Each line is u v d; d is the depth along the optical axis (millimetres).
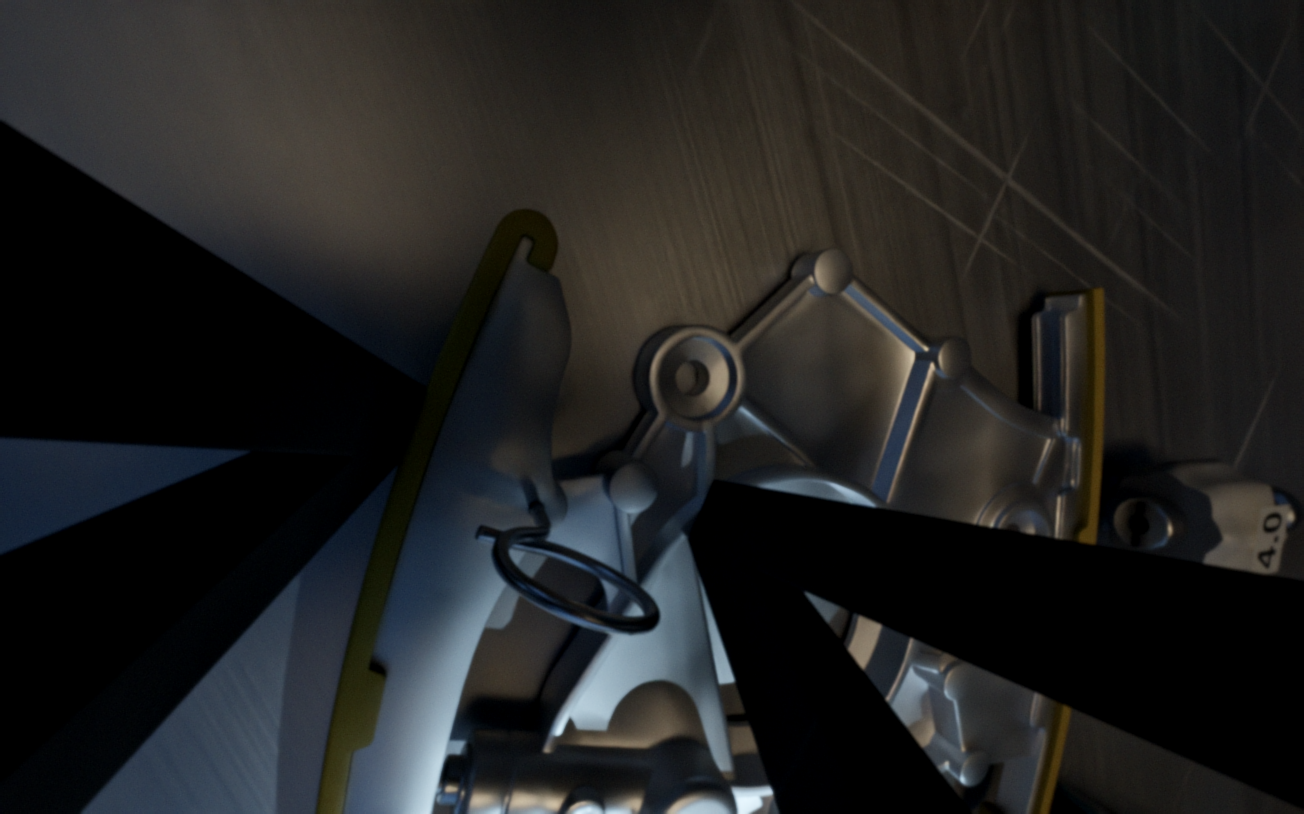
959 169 102
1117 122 113
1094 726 138
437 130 74
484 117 75
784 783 51
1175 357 129
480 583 72
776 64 88
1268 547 105
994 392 100
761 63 87
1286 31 127
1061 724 113
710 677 89
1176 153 120
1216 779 160
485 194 77
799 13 88
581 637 86
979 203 105
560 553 63
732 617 66
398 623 70
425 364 77
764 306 89
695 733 89
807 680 53
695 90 84
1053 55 106
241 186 68
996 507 103
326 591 77
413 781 73
